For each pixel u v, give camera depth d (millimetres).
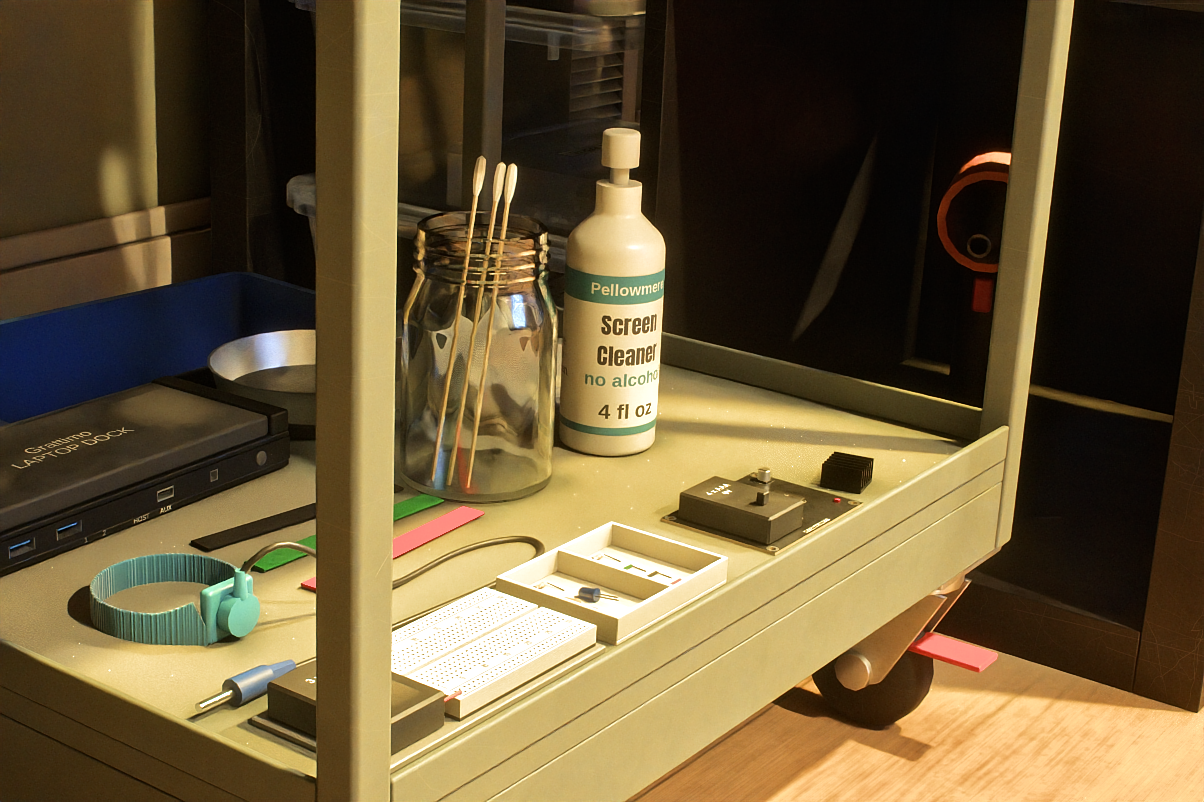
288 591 786
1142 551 1182
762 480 925
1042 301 1491
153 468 845
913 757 1000
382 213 546
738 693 795
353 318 548
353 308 548
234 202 1409
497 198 901
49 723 684
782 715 1038
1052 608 1098
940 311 1544
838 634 862
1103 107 1426
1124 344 1460
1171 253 1422
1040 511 1238
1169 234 1420
